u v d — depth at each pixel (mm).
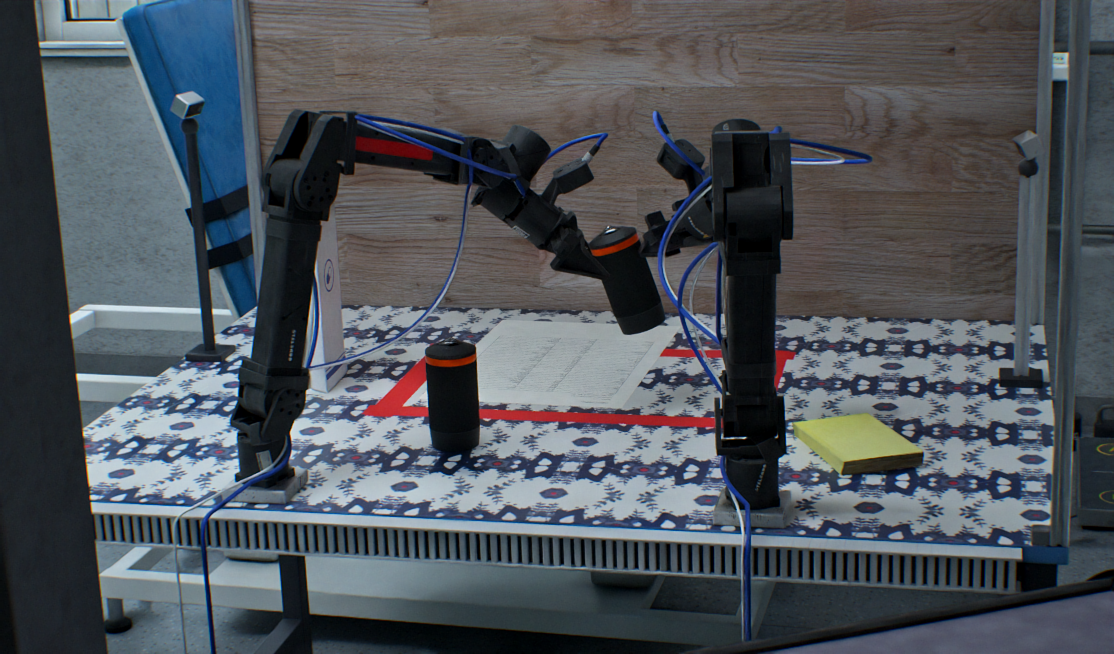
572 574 3675
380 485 2293
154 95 3368
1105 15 4454
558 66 2954
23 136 575
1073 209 1932
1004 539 2057
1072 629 1239
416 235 3085
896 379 2636
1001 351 2750
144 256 5298
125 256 5313
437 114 3019
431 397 2391
